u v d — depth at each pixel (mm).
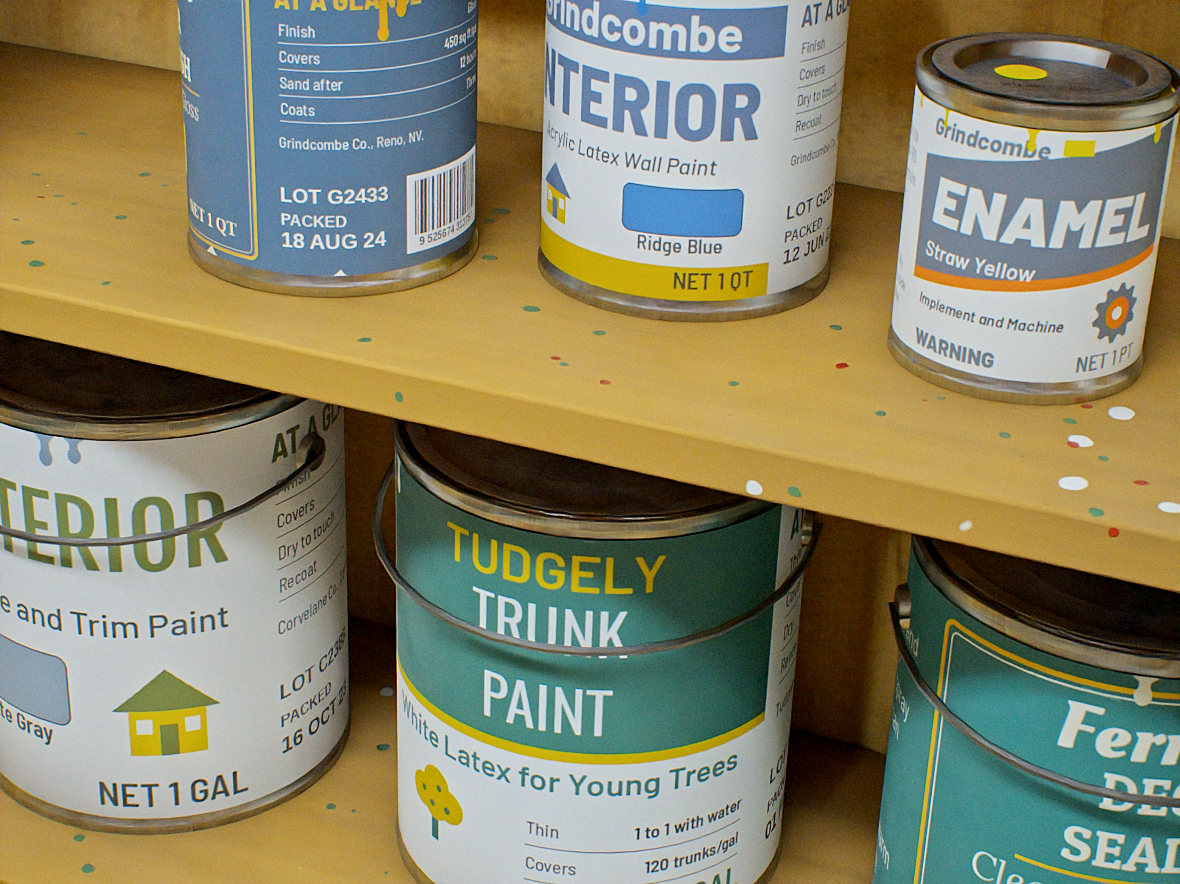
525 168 893
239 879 897
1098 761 729
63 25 1019
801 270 764
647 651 789
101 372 888
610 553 784
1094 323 692
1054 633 718
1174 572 628
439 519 809
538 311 757
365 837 925
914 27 856
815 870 915
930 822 787
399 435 835
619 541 782
